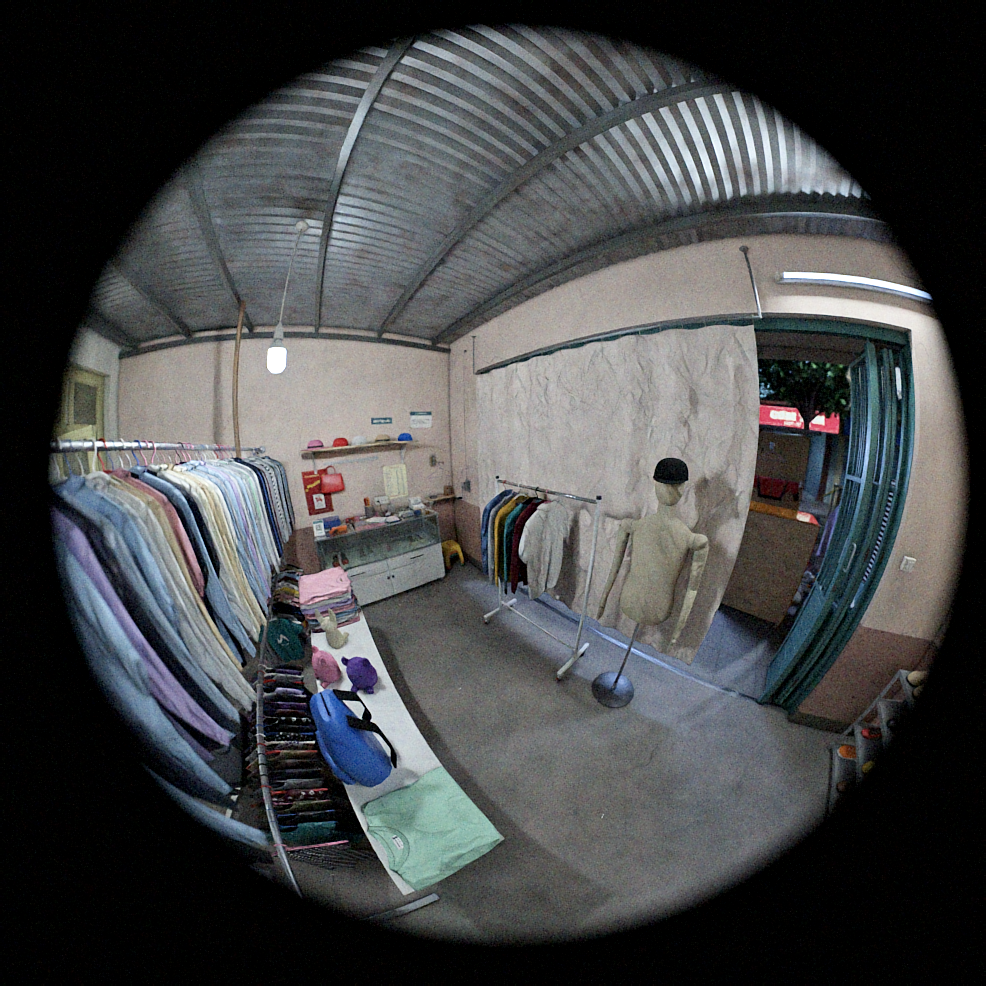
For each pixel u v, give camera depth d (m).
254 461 1.230
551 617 2.272
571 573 1.961
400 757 0.522
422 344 2.670
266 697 0.617
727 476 1.002
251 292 0.905
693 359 1.036
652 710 1.120
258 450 1.574
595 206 0.735
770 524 1.534
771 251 0.483
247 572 0.645
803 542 1.240
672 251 0.913
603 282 1.328
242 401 1.474
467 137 0.360
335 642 0.983
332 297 1.417
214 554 0.413
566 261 1.232
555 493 1.547
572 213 0.818
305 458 2.053
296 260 0.840
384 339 2.341
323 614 1.103
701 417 1.078
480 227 0.960
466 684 1.500
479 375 2.441
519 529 1.577
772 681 0.791
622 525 1.212
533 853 0.345
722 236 0.639
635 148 0.332
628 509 1.493
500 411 2.316
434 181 0.587
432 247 1.106
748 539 1.730
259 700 0.515
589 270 1.345
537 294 1.753
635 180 0.511
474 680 1.541
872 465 0.387
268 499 1.170
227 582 0.461
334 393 2.144
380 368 2.432
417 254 1.149
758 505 1.778
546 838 0.426
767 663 1.091
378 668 0.936
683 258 0.886
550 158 0.445
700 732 0.829
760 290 0.639
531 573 1.633
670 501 0.977
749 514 1.718
